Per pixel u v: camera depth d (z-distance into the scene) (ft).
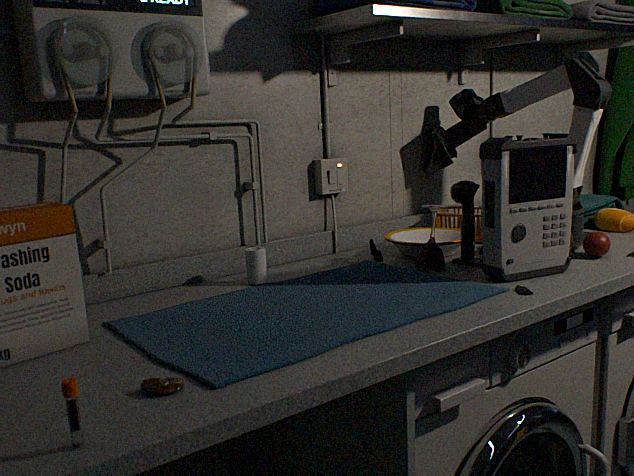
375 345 3.286
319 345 3.278
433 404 3.739
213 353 3.255
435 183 6.258
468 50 6.121
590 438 4.955
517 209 4.255
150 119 4.443
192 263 4.730
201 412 2.628
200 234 4.801
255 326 3.639
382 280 4.506
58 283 3.408
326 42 5.196
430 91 6.037
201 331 3.607
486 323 3.537
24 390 2.944
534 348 4.289
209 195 4.800
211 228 4.850
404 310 3.789
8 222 3.184
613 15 6.188
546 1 5.492
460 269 4.754
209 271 4.825
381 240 5.850
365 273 4.728
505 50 6.602
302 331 3.519
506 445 4.013
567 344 4.532
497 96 5.555
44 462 2.296
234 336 3.495
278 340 3.396
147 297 4.425
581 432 4.857
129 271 4.447
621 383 5.118
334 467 4.082
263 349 3.275
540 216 4.352
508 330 3.658
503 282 4.342
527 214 4.304
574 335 4.564
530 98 5.410
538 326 4.280
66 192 4.174
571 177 4.400
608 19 6.107
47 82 3.675
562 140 4.293
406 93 5.856
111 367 3.170
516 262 4.341
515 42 5.700
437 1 4.692
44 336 3.385
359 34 4.907
